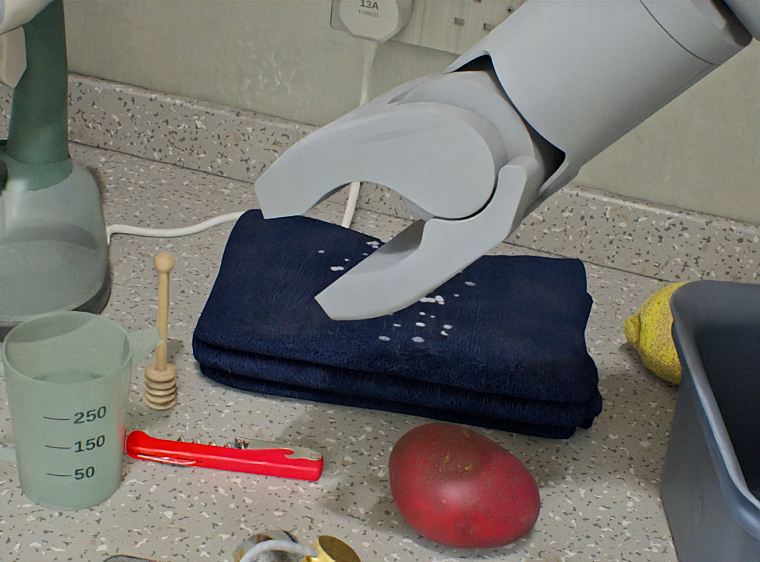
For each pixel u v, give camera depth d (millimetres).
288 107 1113
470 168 528
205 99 1132
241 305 892
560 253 1085
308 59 1087
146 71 1135
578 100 508
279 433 861
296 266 951
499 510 748
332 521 796
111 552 755
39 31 848
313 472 818
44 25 846
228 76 1115
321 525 792
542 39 509
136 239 1044
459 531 753
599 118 513
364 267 581
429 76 606
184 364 913
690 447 778
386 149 542
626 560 793
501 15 986
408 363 866
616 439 891
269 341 868
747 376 813
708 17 478
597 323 1009
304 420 875
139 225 1062
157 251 1032
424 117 529
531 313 932
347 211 1058
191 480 814
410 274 559
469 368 863
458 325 891
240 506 799
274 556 702
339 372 872
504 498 749
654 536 813
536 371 866
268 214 592
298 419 875
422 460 756
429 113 527
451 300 934
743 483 644
